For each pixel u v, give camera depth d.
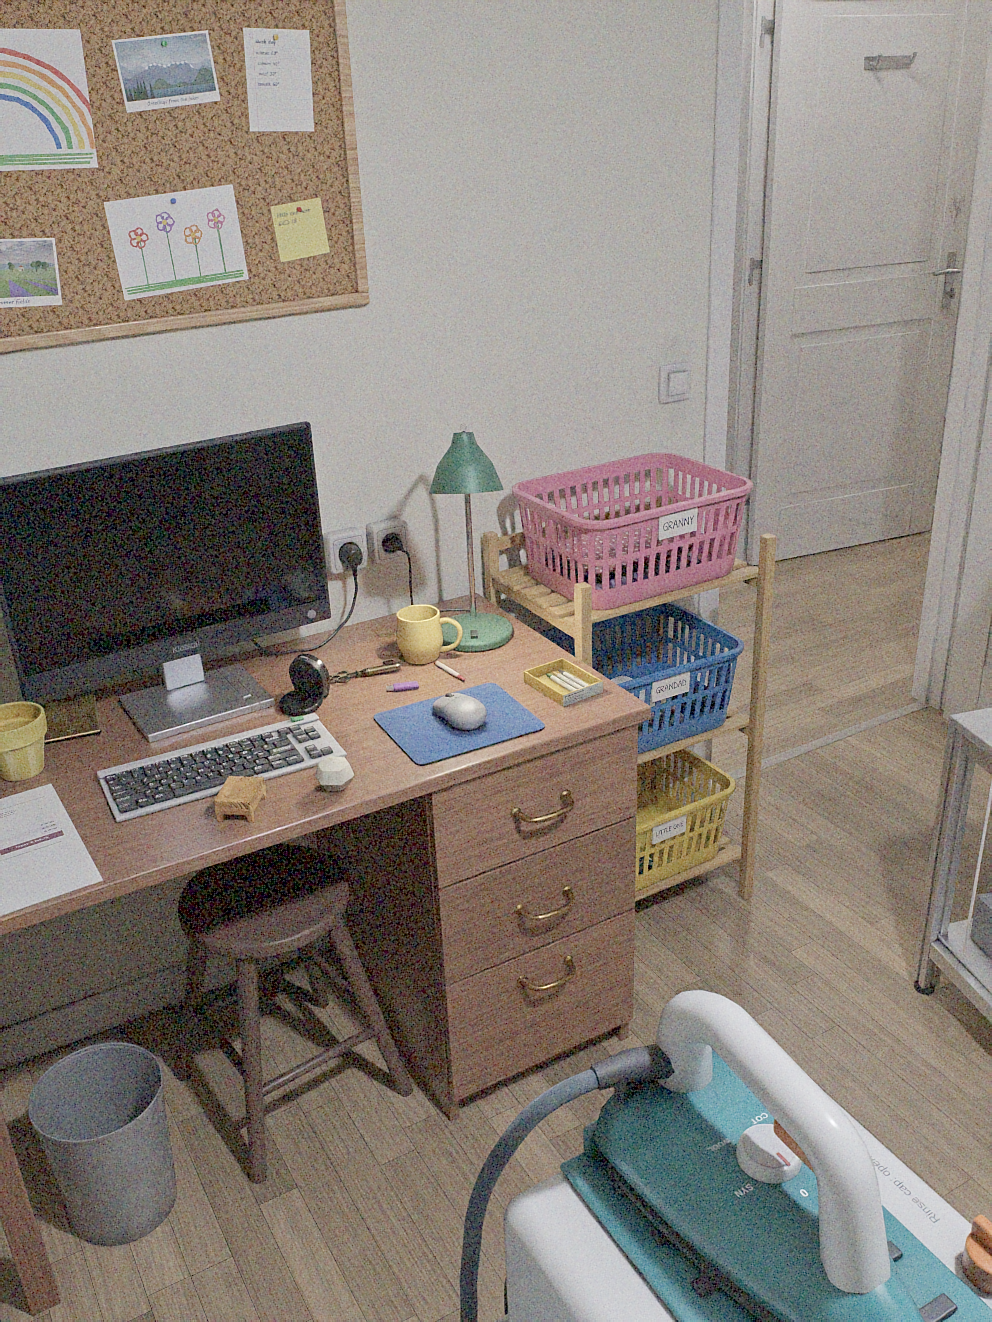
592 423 2.445
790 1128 0.636
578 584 2.118
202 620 1.987
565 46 2.118
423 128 2.042
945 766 2.162
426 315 2.172
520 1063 2.134
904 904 2.629
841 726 3.359
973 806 2.967
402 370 2.188
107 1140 1.804
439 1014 2.026
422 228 2.107
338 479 2.202
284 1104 2.177
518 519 2.439
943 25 3.890
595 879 2.058
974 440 3.078
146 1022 2.386
